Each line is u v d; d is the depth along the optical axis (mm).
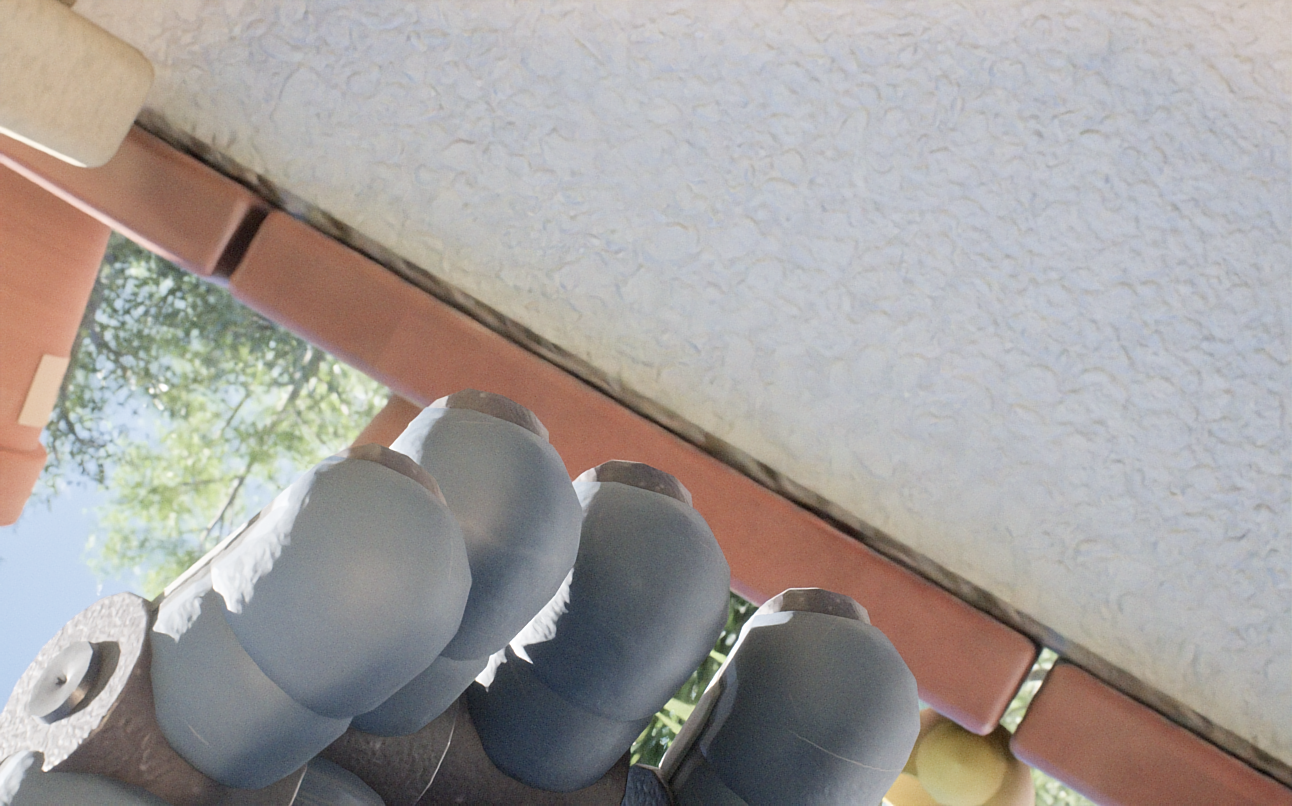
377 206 635
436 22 636
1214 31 601
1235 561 590
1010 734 686
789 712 138
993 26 610
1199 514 593
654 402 621
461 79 634
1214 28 601
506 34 633
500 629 125
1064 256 604
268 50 643
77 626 117
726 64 622
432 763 130
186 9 648
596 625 133
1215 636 589
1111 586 594
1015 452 601
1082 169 604
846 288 612
